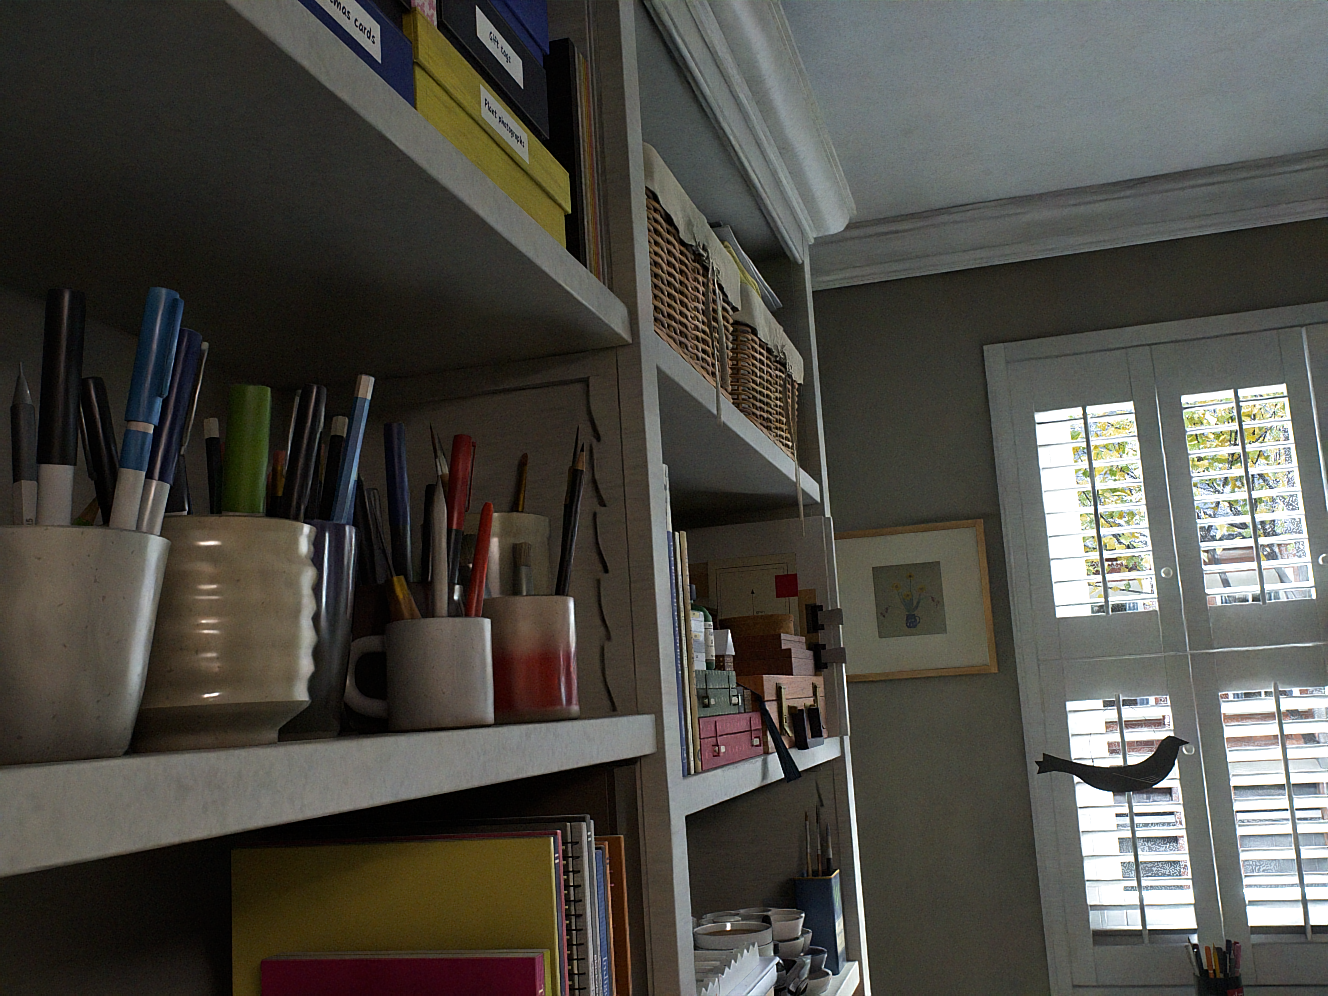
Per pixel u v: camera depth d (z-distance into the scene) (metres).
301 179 0.650
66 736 0.410
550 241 0.821
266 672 0.501
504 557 0.896
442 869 0.764
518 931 0.747
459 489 0.771
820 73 2.085
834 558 1.803
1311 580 2.761
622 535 0.965
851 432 3.102
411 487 1.031
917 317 3.096
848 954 1.768
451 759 0.606
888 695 2.997
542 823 0.798
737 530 1.827
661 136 1.497
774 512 1.878
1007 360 2.978
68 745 0.410
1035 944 2.840
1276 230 2.902
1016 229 2.717
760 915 1.613
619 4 1.025
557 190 0.883
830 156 1.804
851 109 2.220
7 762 0.405
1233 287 2.911
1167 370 2.883
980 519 2.940
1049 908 2.795
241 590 0.498
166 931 0.855
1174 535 2.836
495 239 0.748
